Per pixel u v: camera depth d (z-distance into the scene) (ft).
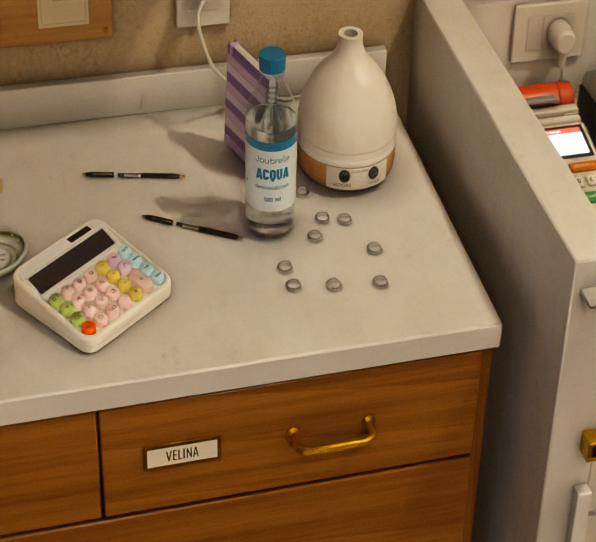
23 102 6.299
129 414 5.186
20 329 5.301
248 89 5.985
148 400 5.164
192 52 6.458
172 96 6.473
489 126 5.773
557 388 5.309
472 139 5.992
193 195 5.999
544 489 5.548
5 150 6.212
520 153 5.546
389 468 5.667
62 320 5.222
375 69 5.933
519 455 5.783
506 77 5.990
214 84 6.498
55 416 5.092
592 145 6.329
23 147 6.235
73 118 6.400
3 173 6.077
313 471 5.553
